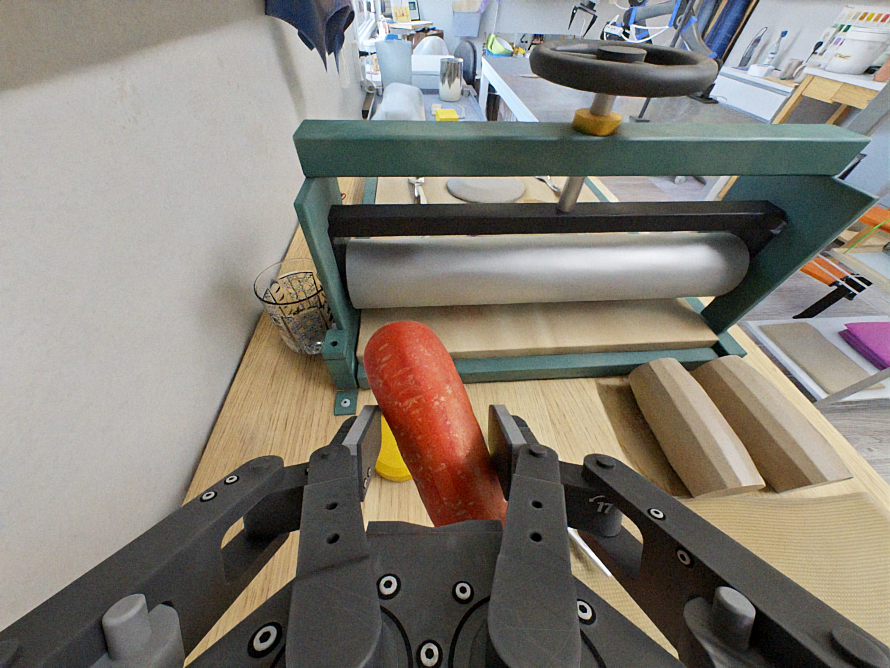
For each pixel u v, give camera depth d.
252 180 0.455
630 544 0.085
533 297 0.334
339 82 1.055
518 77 1.739
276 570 0.249
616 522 0.086
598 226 0.297
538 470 0.086
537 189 0.617
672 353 0.370
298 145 0.219
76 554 0.207
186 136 0.325
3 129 0.179
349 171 0.235
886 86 0.285
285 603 0.051
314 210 0.236
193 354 0.322
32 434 0.186
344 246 0.323
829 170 0.265
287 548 0.259
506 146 0.230
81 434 0.213
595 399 0.360
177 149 0.311
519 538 0.057
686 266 0.325
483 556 0.060
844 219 0.262
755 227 0.312
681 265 0.325
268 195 0.503
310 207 0.227
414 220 0.277
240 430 0.324
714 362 0.339
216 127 0.375
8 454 0.175
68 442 0.205
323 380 0.366
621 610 0.238
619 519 0.087
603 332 0.369
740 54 2.883
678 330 0.375
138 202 0.265
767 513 0.285
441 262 0.306
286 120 0.589
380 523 0.070
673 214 0.294
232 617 0.231
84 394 0.216
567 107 1.354
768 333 1.300
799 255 0.293
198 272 0.334
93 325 0.224
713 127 0.254
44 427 0.192
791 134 0.248
